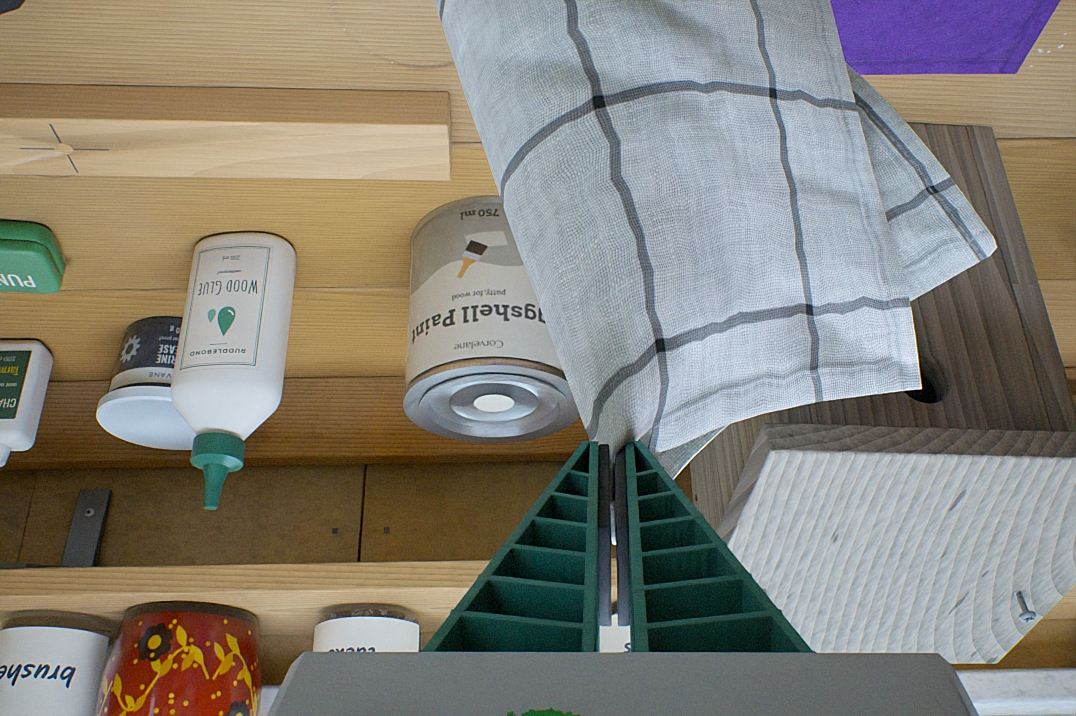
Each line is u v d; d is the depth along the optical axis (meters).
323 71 0.509
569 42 0.213
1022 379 0.482
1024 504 0.444
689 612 0.137
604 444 0.188
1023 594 0.508
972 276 0.507
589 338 0.192
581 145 0.204
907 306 0.239
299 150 0.526
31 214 0.608
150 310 0.710
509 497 0.793
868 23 0.486
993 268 0.511
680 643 0.127
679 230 0.202
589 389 0.193
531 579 0.149
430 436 0.784
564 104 0.208
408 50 0.497
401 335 0.751
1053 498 0.442
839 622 0.520
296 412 0.792
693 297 0.200
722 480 0.536
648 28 0.216
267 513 0.783
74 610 0.661
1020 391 0.478
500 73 0.219
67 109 0.504
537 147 0.208
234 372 0.580
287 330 0.618
